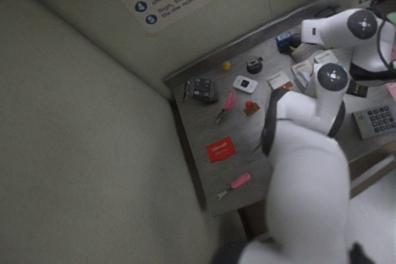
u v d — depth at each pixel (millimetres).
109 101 714
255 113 918
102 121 637
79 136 527
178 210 812
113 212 519
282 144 344
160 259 589
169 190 820
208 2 756
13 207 310
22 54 448
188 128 1025
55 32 587
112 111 706
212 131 974
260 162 854
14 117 379
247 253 251
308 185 231
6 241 275
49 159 419
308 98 498
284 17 888
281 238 236
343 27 453
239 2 790
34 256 304
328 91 441
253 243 273
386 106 699
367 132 704
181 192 900
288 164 278
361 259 189
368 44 475
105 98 699
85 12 648
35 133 412
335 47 552
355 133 737
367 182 1335
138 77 1002
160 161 857
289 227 223
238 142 913
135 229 561
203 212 1007
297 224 218
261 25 926
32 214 336
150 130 894
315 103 485
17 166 348
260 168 847
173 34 845
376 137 701
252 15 863
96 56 748
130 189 620
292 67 876
